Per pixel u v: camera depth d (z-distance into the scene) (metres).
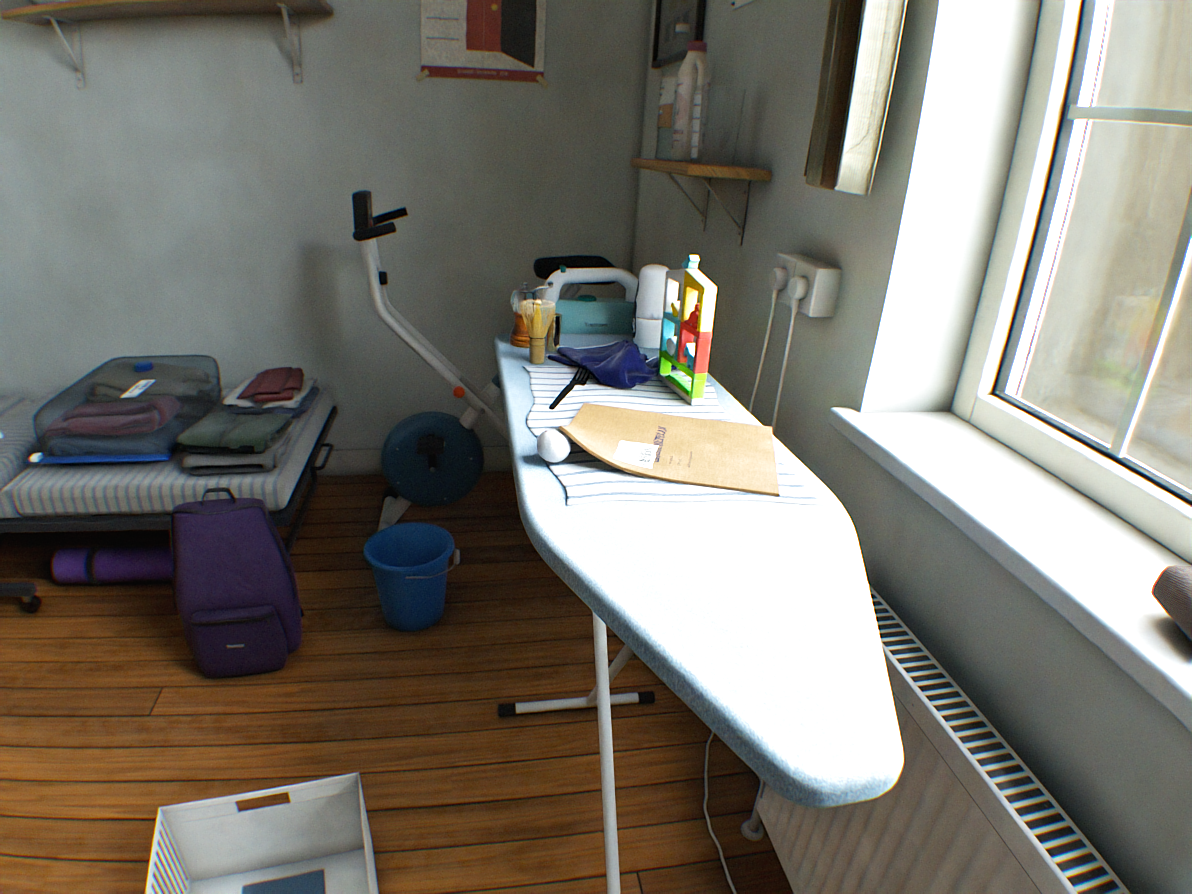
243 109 2.062
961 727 0.732
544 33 2.126
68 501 1.667
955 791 0.705
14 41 1.820
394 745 1.486
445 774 1.426
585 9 2.117
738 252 1.527
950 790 0.716
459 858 1.248
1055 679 0.689
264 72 2.028
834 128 0.937
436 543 1.917
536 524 0.702
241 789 1.341
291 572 1.658
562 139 2.280
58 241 2.110
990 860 0.649
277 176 2.168
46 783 1.280
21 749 1.346
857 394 1.073
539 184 2.330
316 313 2.380
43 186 2.028
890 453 0.928
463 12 2.058
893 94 0.939
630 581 0.616
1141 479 0.767
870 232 1.020
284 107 2.084
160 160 2.075
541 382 1.108
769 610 0.588
